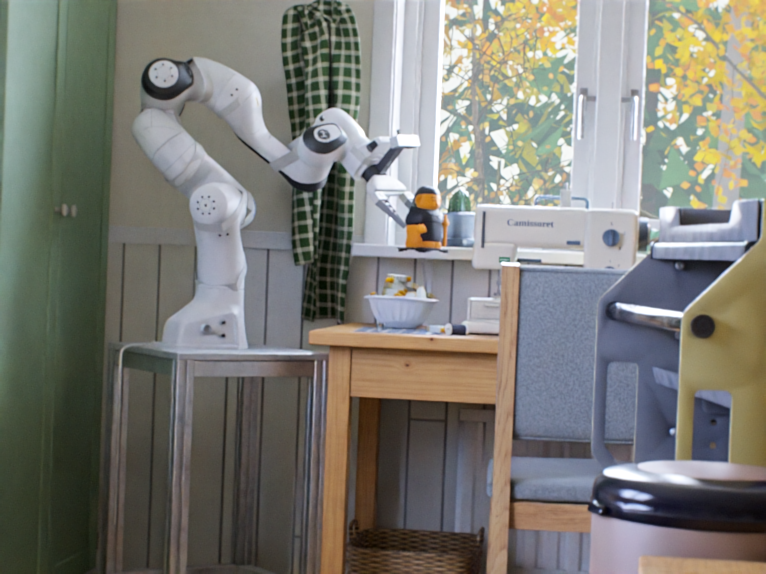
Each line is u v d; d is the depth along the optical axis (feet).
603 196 15.587
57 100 14.194
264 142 14.724
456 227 14.946
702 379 8.621
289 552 15.608
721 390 8.628
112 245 15.785
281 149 14.770
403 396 13.533
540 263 15.276
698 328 8.588
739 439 8.638
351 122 14.668
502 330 12.134
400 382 13.534
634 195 15.654
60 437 14.687
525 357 12.158
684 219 10.409
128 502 15.798
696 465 7.645
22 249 13.588
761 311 8.631
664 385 10.554
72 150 14.675
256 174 15.600
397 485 15.471
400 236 15.833
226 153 15.634
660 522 7.221
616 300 10.744
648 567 6.855
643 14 15.622
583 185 15.713
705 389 8.623
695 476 7.361
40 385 14.136
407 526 15.464
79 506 15.276
